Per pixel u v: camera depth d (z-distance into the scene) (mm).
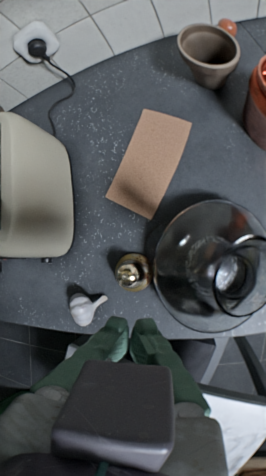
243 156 221
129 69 357
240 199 230
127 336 140
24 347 1629
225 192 249
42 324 482
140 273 304
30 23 308
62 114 476
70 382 99
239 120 216
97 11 268
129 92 363
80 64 418
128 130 369
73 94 456
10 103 570
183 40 207
